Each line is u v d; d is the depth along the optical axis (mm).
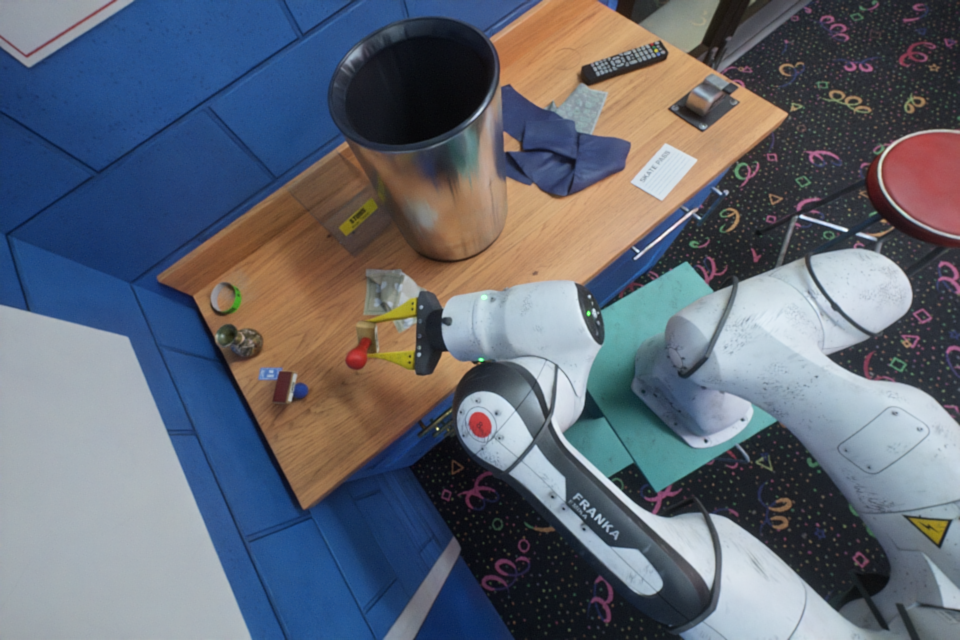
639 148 844
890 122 1740
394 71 629
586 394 1388
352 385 762
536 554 1392
